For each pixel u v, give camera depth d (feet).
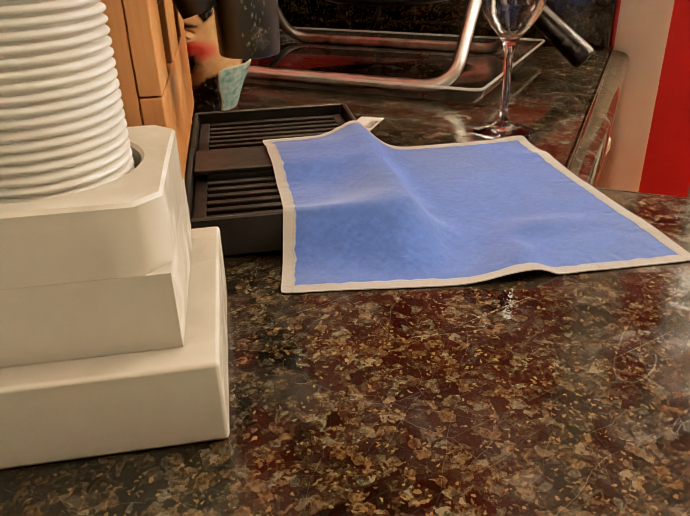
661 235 1.449
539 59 3.212
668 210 1.580
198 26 2.260
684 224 1.508
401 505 0.812
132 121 1.214
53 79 0.788
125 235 0.811
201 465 0.880
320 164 1.669
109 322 0.861
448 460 0.877
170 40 1.475
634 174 3.699
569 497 0.817
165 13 1.443
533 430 0.924
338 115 2.171
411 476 0.854
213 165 1.674
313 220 1.390
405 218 1.401
